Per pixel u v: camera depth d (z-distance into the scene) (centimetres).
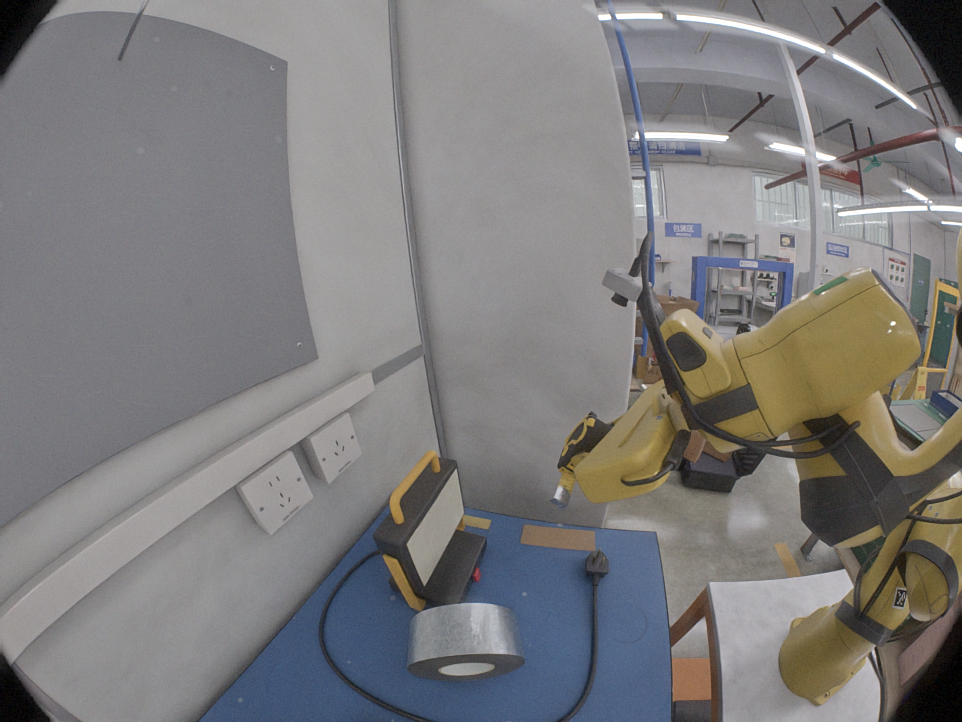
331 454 39.3
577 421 67.5
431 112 53.2
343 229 44.4
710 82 142.6
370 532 47.9
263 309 30.3
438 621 22.1
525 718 17.2
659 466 15.8
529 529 46.0
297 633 27.0
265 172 27.1
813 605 18.3
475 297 66.4
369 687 21.1
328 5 25.9
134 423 15.9
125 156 11.1
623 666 20.8
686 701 27.9
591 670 21.2
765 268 136.4
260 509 27.1
